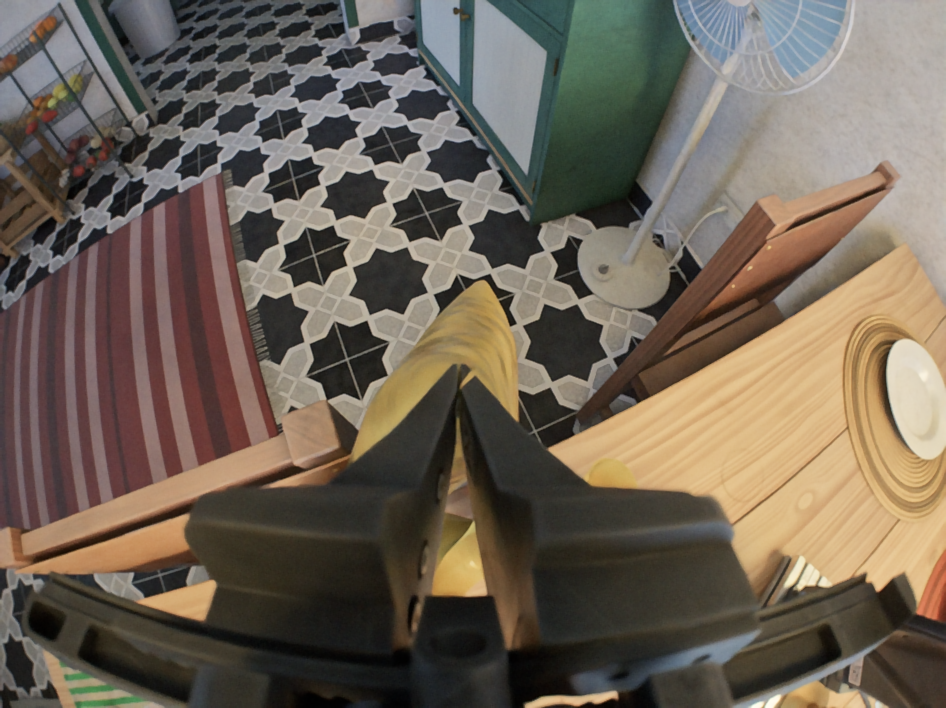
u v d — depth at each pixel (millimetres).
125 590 955
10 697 666
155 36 1951
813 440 434
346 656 50
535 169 1245
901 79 446
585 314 1341
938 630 92
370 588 52
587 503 51
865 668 173
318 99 1728
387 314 1322
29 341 1241
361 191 1505
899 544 378
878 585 360
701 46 879
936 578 348
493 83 1249
